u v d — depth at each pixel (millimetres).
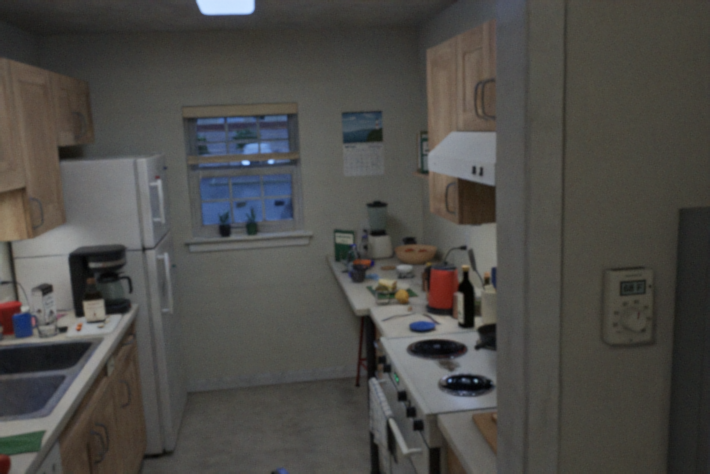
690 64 1004
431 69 2974
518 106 999
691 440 1049
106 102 4197
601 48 979
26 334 2963
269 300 4572
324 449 3694
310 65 4339
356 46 4361
